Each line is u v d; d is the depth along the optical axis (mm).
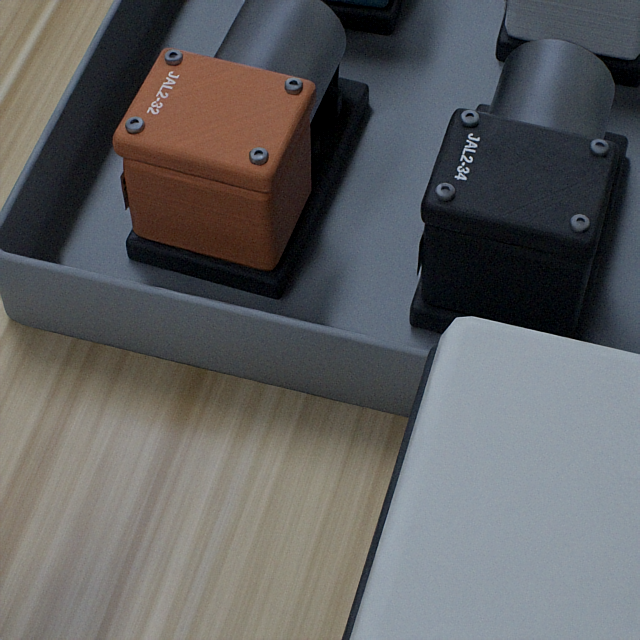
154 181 449
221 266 472
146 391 462
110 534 434
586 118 460
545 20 514
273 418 456
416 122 519
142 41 540
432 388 330
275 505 439
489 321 340
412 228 492
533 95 460
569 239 415
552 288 434
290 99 446
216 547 431
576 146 434
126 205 468
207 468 446
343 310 473
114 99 524
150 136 438
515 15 516
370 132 516
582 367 331
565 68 466
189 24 548
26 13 559
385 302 475
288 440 451
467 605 299
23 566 428
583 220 416
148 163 443
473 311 454
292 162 450
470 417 324
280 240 462
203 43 542
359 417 455
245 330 440
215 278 476
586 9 505
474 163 430
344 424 454
